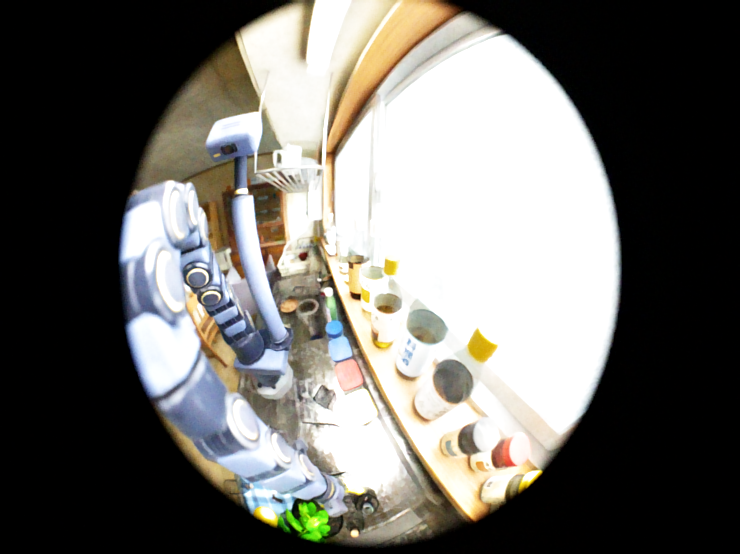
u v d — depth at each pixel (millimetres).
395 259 210
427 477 87
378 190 403
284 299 1018
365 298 326
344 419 278
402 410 155
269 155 1578
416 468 113
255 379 283
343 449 195
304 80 192
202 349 705
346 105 337
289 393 315
